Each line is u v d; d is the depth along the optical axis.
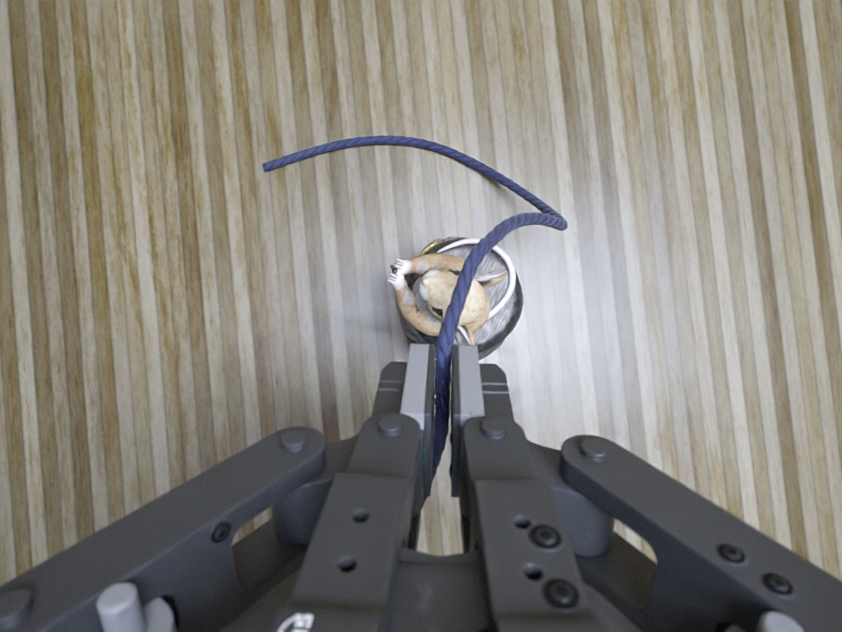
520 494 0.088
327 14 0.278
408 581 0.080
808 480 0.277
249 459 0.104
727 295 0.279
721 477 0.276
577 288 0.277
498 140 0.278
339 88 0.277
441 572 0.081
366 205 0.275
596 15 0.283
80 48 0.273
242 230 0.273
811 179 0.283
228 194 0.273
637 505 0.092
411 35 0.279
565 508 0.105
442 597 0.078
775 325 0.279
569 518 0.105
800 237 0.282
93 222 0.270
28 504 0.264
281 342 0.271
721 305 0.279
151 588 0.084
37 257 0.269
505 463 0.103
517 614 0.068
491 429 0.110
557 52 0.281
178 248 0.271
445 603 0.077
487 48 0.280
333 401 0.271
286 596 0.078
